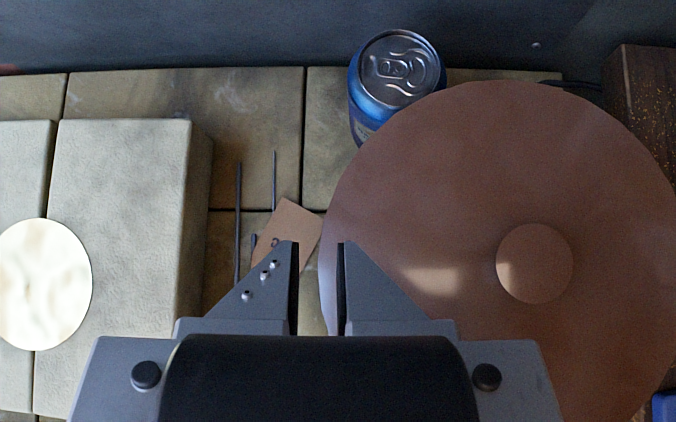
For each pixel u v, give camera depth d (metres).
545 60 0.451
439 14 0.380
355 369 0.081
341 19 0.393
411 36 0.332
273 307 0.139
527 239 0.215
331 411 0.074
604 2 0.349
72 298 0.366
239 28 0.409
